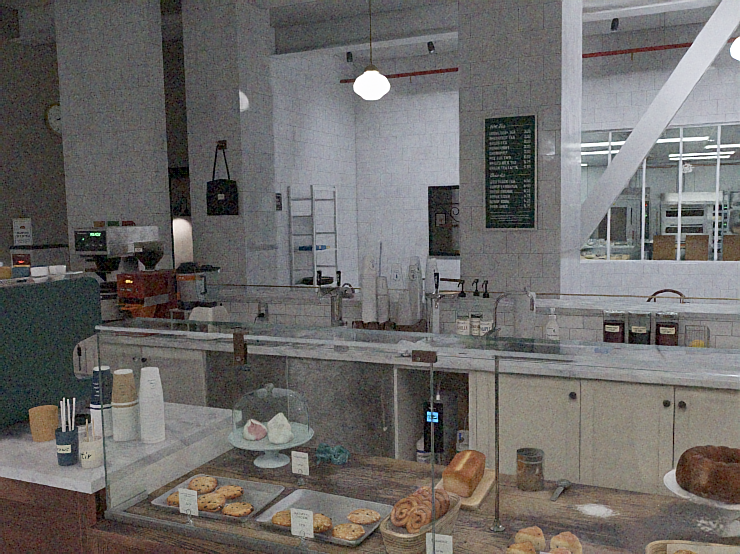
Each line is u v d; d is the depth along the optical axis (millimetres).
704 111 7332
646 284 7728
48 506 2123
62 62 5350
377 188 8921
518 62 4356
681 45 6808
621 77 7626
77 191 5416
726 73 7217
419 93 8573
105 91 5207
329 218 8351
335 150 8463
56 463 2183
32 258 4863
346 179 8763
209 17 5243
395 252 8906
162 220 5181
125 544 1920
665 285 7650
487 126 4461
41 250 4921
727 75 7215
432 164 8594
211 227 5422
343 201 8695
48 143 6686
